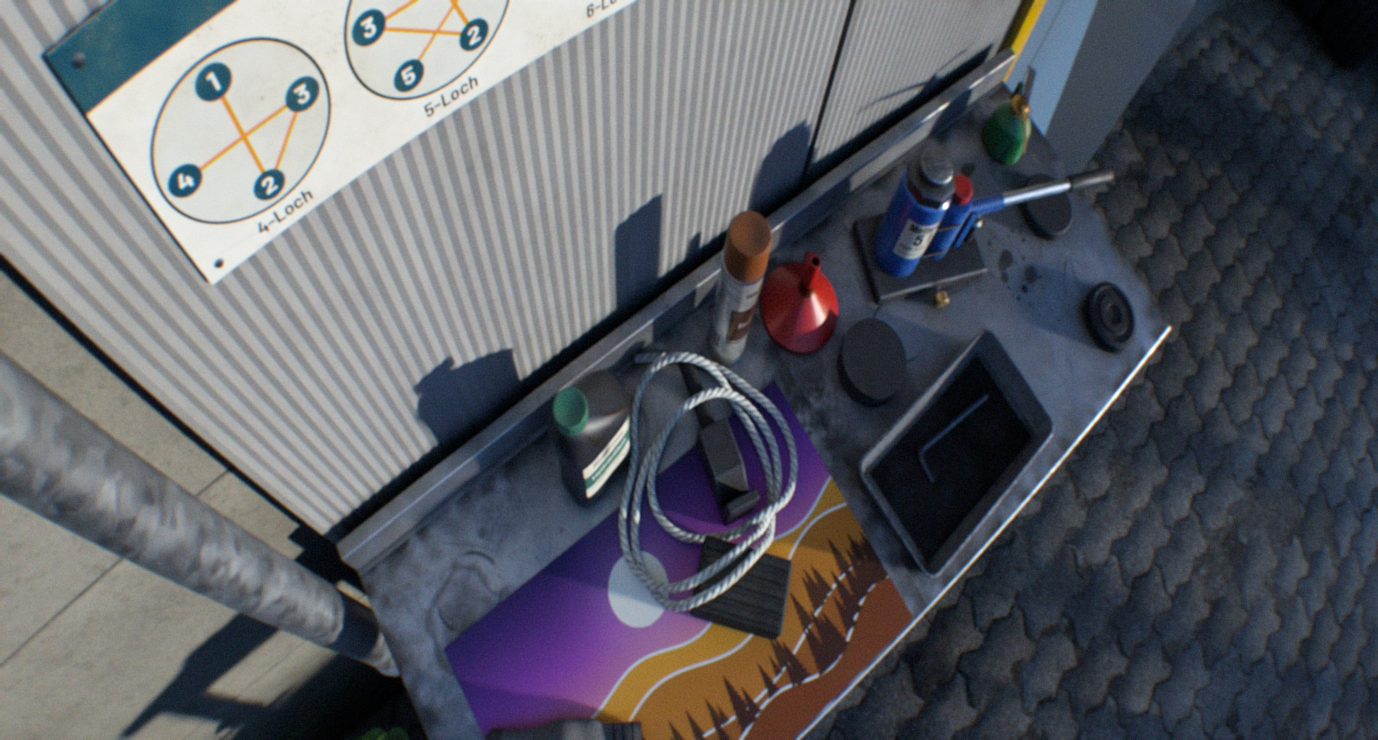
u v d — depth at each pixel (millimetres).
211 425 622
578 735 898
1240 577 1967
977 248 1174
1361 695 1873
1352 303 2354
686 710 945
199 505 605
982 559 1924
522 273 825
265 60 422
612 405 869
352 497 904
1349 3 2462
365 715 1671
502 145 652
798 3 801
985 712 1799
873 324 1100
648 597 985
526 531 998
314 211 549
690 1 681
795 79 916
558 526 1004
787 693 962
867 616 1002
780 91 917
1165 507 2015
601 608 975
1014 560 1929
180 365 546
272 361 629
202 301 522
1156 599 1926
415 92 533
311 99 469
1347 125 2672
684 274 1119
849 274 1162
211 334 550
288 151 484
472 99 587
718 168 952
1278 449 2116
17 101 313
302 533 938
